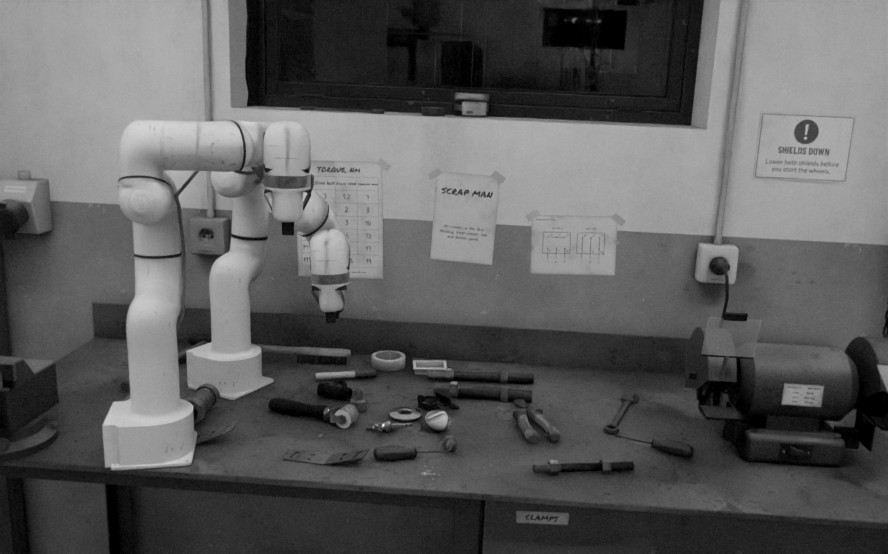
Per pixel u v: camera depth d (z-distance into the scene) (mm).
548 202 1906
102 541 2196
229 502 2143
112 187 1970
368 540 2140
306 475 1378
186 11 1864
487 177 1901
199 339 1972
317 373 1804
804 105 1817
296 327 1983
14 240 2018
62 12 1883
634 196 1889
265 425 1566
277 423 1577
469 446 1513
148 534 2181
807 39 1785
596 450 1519
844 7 1765
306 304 2004
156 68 1898
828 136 1827
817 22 1776
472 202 1917
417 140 1894
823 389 1459
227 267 1659
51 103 1934
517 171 1894
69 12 1882
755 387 1468
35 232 1947
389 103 2047
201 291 2015
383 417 1625
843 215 1866
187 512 2158
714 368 1451
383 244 1956
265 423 1575
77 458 1403
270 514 2142
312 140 1911
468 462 1450
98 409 1606
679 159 1863
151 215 1308
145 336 1346
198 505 2151
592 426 1625
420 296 1979
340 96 2056
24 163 1972
